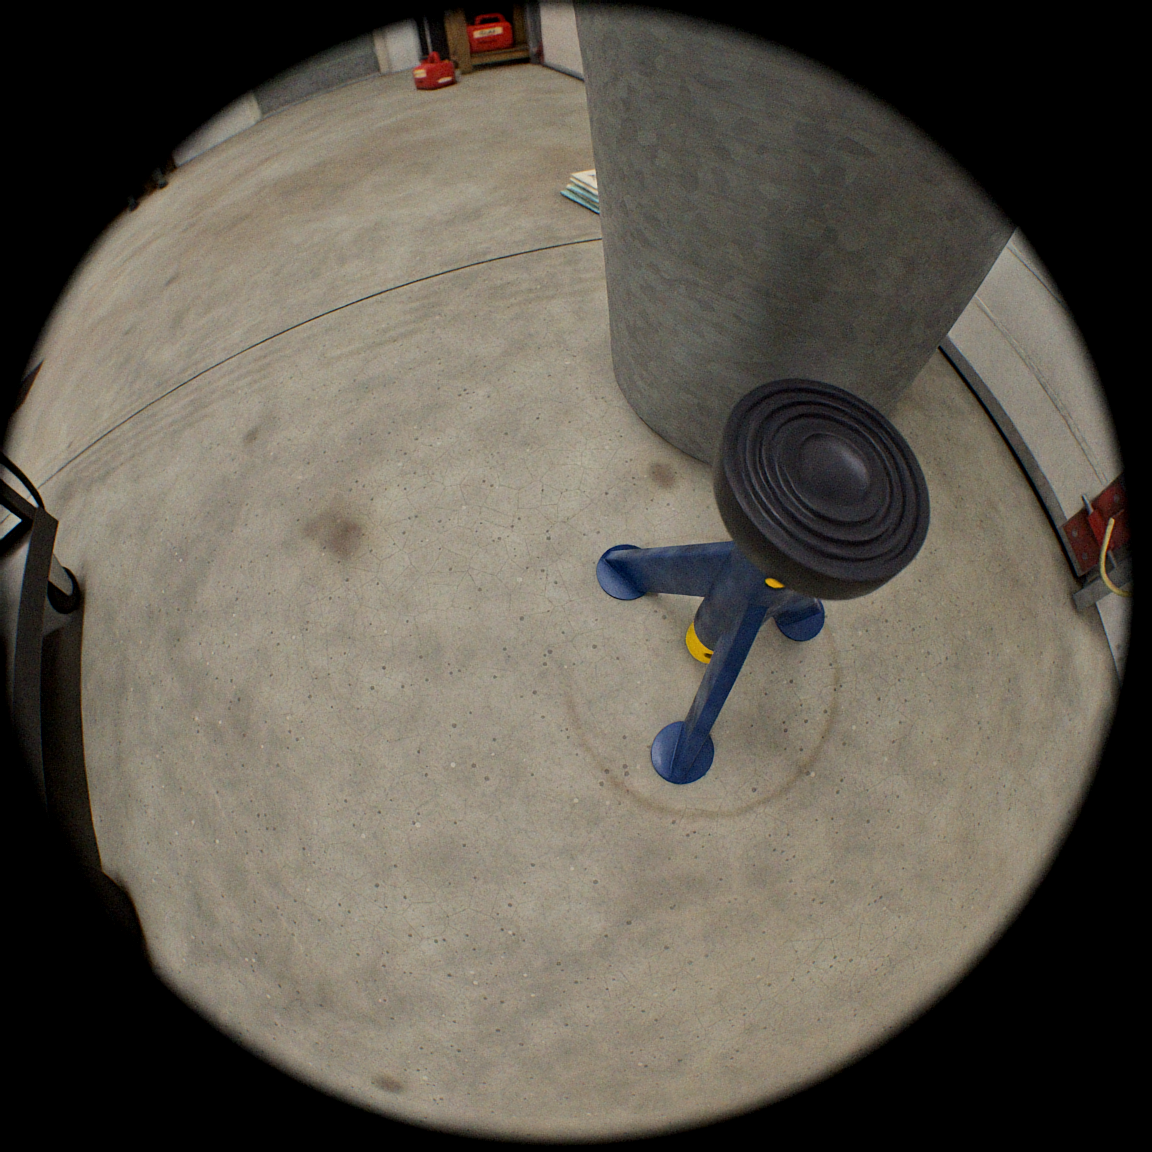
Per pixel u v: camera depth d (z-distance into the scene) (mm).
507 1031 342
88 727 469
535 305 695
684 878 403
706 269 330
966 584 493
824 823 410
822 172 203
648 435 589
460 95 1395
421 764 457
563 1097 301
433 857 421
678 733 454
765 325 347
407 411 625
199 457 632
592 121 304
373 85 1874
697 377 449
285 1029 325
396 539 552
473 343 668
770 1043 312
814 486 211
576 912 396
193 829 424
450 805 441
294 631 516
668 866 409
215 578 548
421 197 901
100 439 694
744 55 150
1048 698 420
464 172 948
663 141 248
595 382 625
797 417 224
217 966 352
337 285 770
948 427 587
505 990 363
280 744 467
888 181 185
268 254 877
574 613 509
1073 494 447
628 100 236
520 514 555
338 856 420
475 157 992
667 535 537
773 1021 324
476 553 540
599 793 441
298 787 449
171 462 636
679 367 455
